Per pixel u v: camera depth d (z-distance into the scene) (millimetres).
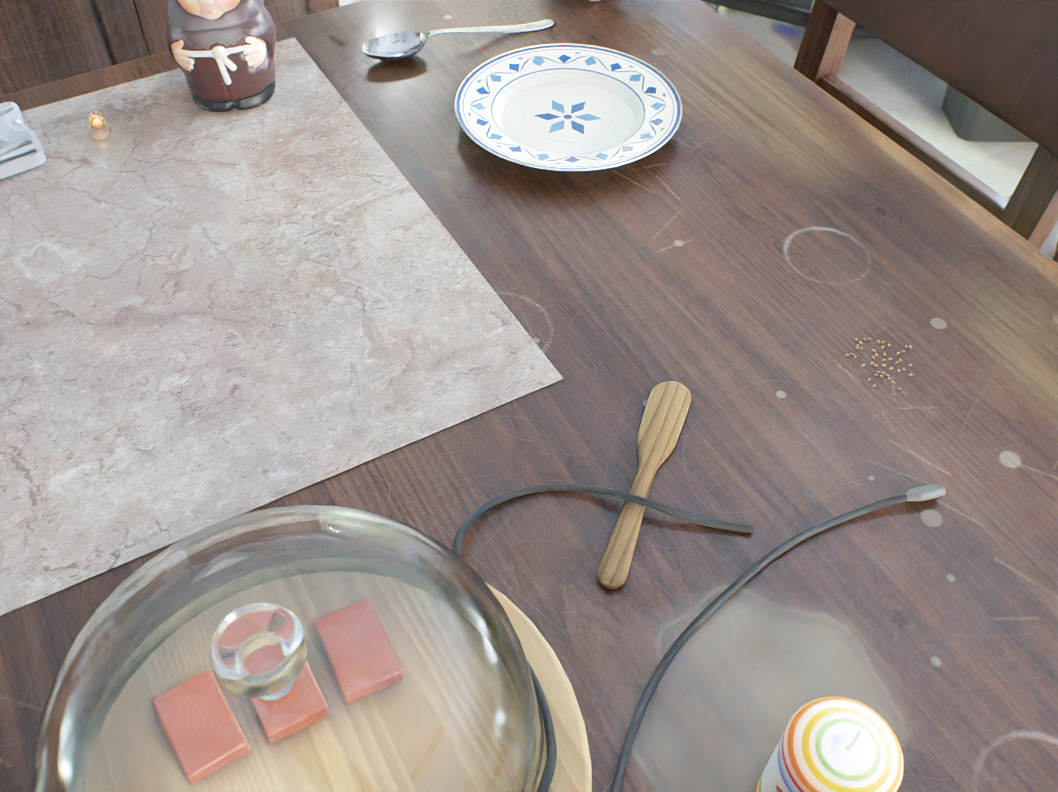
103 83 874
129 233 736
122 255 720
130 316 678
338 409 624
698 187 779
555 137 813
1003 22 901
